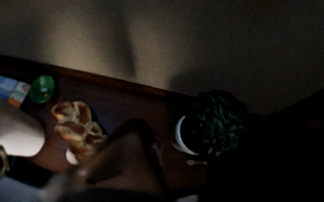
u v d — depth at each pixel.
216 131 0.189
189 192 0.390
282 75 0.287
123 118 0.382
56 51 0.245
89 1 0.148
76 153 0.204
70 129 0.220
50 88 0.304
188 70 0.326
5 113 0.101
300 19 0.122
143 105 0.435
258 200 1.126
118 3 0.163
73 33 0.206
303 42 0.163
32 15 0.128
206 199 0.985
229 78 0.340
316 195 0.727
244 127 0.194
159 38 0.238
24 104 0.225
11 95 0.205
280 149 2.001
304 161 2.195
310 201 0.700
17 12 0.101
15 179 0.137
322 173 1.015
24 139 0.149
